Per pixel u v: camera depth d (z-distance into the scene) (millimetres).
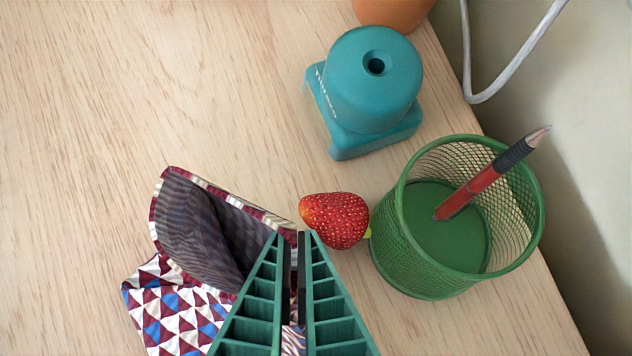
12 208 466
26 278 454
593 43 443
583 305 567
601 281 529
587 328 573
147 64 503
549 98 511
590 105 467
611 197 480
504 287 481
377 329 465
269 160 491
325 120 465
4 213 464
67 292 454
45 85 491
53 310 450
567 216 543
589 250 530
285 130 498
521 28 515
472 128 512
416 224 484
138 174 480
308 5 528
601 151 473
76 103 490
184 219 242
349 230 445
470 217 489
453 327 470
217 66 507
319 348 152
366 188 492
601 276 526
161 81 500
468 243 484
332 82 429
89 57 500
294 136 497
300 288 183
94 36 505
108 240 465
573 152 505
